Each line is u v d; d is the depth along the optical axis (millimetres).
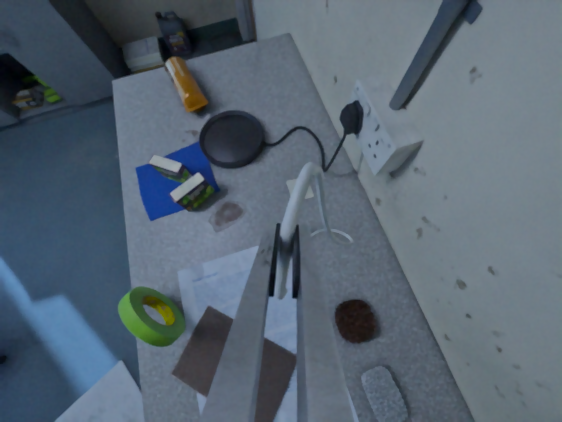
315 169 103
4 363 1298
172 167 506
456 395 413
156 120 642
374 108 336
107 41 1749
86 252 1480
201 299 486
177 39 1869
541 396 262
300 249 80
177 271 507
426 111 298
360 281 482
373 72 379
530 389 274
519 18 181
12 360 1301
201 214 547
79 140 1765
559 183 188
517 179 217
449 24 223
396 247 484
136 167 596
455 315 366
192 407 427
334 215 530
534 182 205
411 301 465
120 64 1848
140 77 697
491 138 229
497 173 234
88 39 1495
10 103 1719
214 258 512
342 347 446
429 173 326
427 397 414
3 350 1320
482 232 272
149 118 646
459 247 314
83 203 1593
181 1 1771
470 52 224
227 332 458
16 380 1268
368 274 486
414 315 457
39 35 1338
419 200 365
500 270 264
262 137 581
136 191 575
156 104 661
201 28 1968
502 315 280
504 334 286
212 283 495
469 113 243
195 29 1961
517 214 227
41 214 1582
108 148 1728
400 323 454
